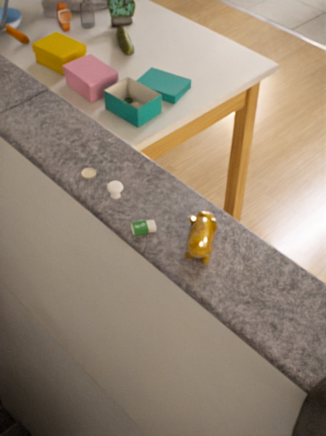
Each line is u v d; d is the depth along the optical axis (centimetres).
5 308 212.1
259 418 100.8
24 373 250.9
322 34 312.9
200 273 95.7
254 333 87.6
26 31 164.1
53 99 129.9
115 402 164.9
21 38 154.9
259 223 213.7
